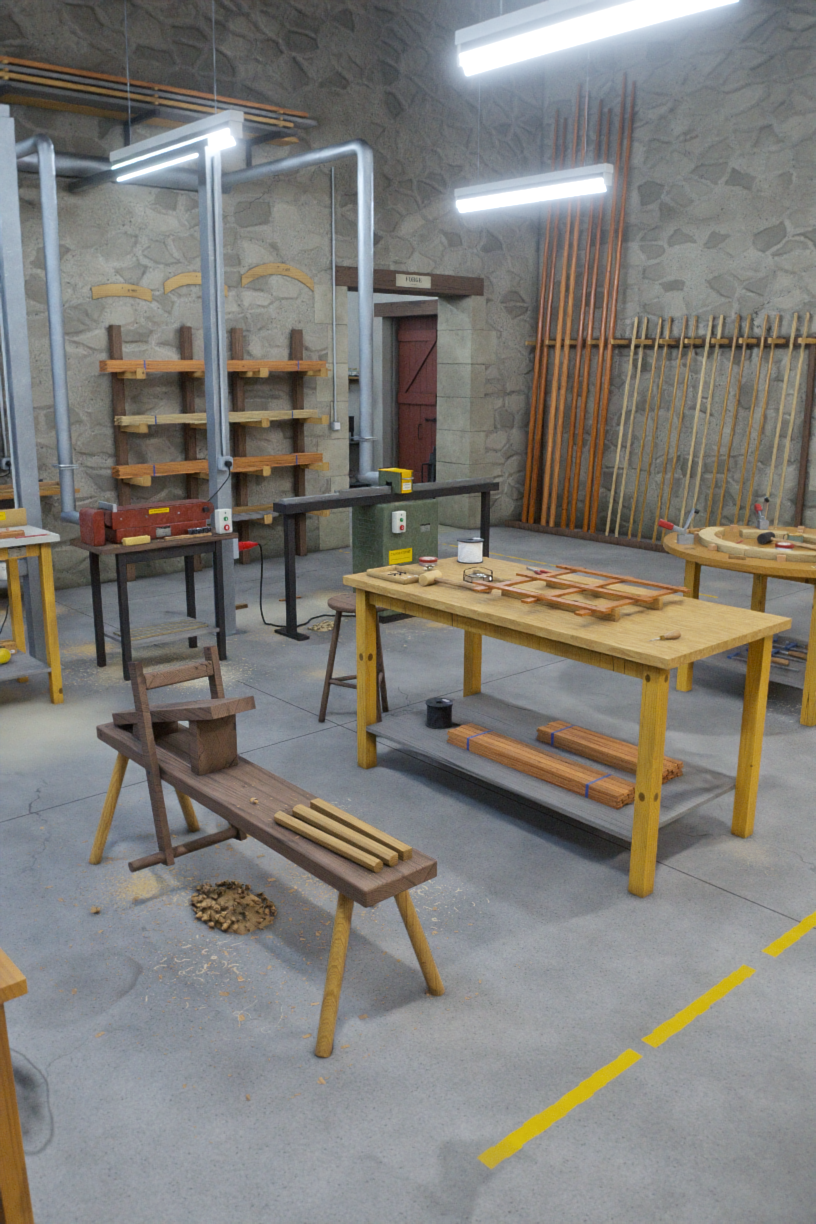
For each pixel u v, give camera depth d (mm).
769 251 8628
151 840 3640
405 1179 2107
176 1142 2202
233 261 8168
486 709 4463
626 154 9437
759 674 3521
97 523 5284
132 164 6421
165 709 3142
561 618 3476
